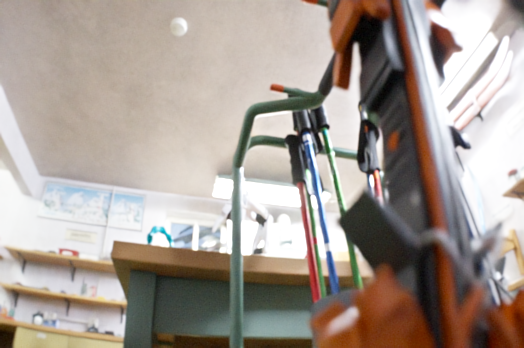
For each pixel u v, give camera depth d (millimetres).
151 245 714
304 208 666
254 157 3309
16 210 3197
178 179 3569
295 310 800
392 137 276
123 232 3443
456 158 537
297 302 811
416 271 199
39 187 3387
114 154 3200
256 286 804
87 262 2994
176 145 3130
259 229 1190
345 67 352
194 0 2022
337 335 181
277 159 3345
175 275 759
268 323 770
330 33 356
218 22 2156
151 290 718
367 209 217
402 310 172
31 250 2840
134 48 2273
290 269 773
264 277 778
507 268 2008
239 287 634
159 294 736
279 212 4049
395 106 281
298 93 659
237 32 2223
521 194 1900
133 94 2611
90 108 2700
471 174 2423
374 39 322
